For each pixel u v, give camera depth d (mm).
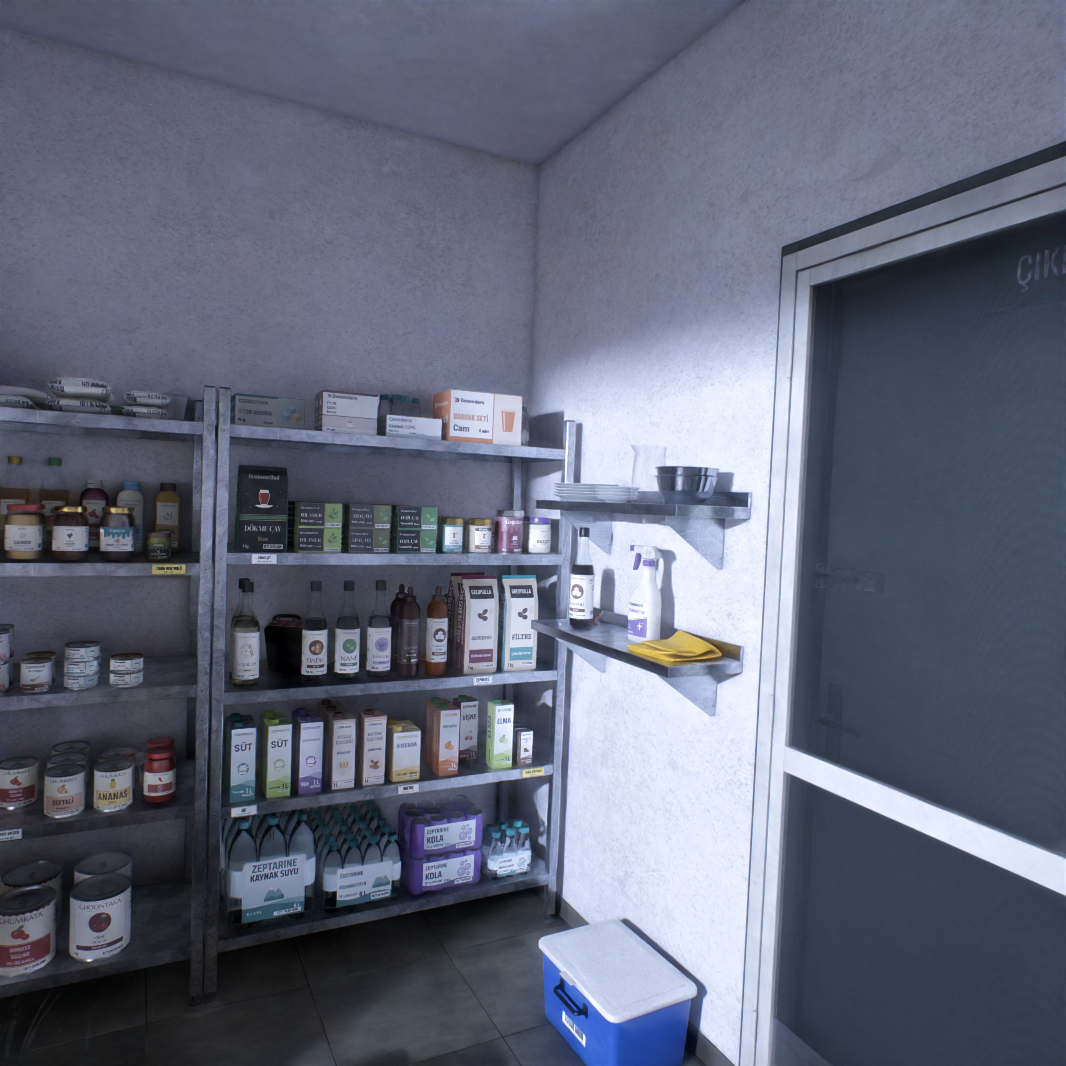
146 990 2346
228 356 2655
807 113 1866
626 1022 1995
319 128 2747
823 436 1906
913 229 1557
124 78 2473
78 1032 2153
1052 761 1317
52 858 2503
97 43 2390
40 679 2090
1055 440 1322
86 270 2456
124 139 2482
